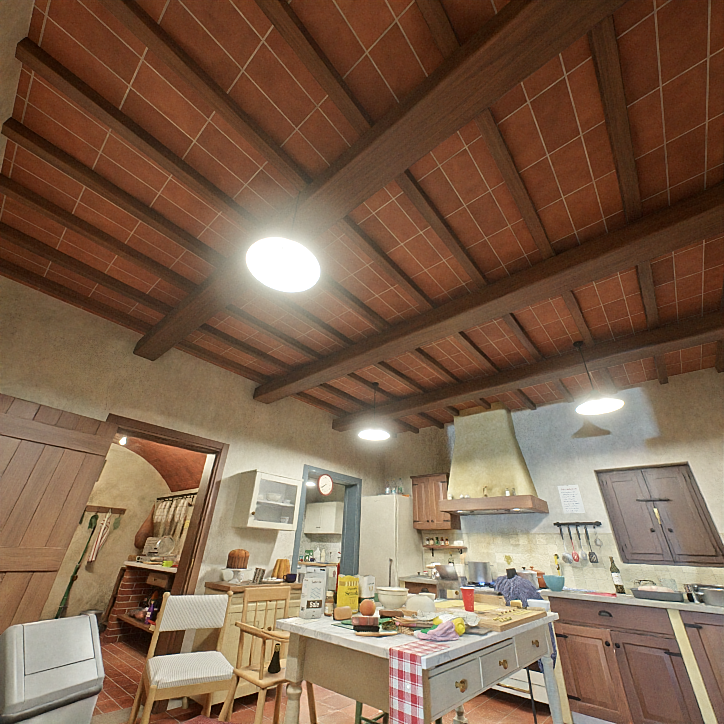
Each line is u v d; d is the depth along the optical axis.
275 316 2.965
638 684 2.542
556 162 1.722
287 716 1.364
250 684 2.758
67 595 4.526
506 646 1.626
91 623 1.503
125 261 2.453
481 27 1.229
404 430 5.579
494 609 1.970
